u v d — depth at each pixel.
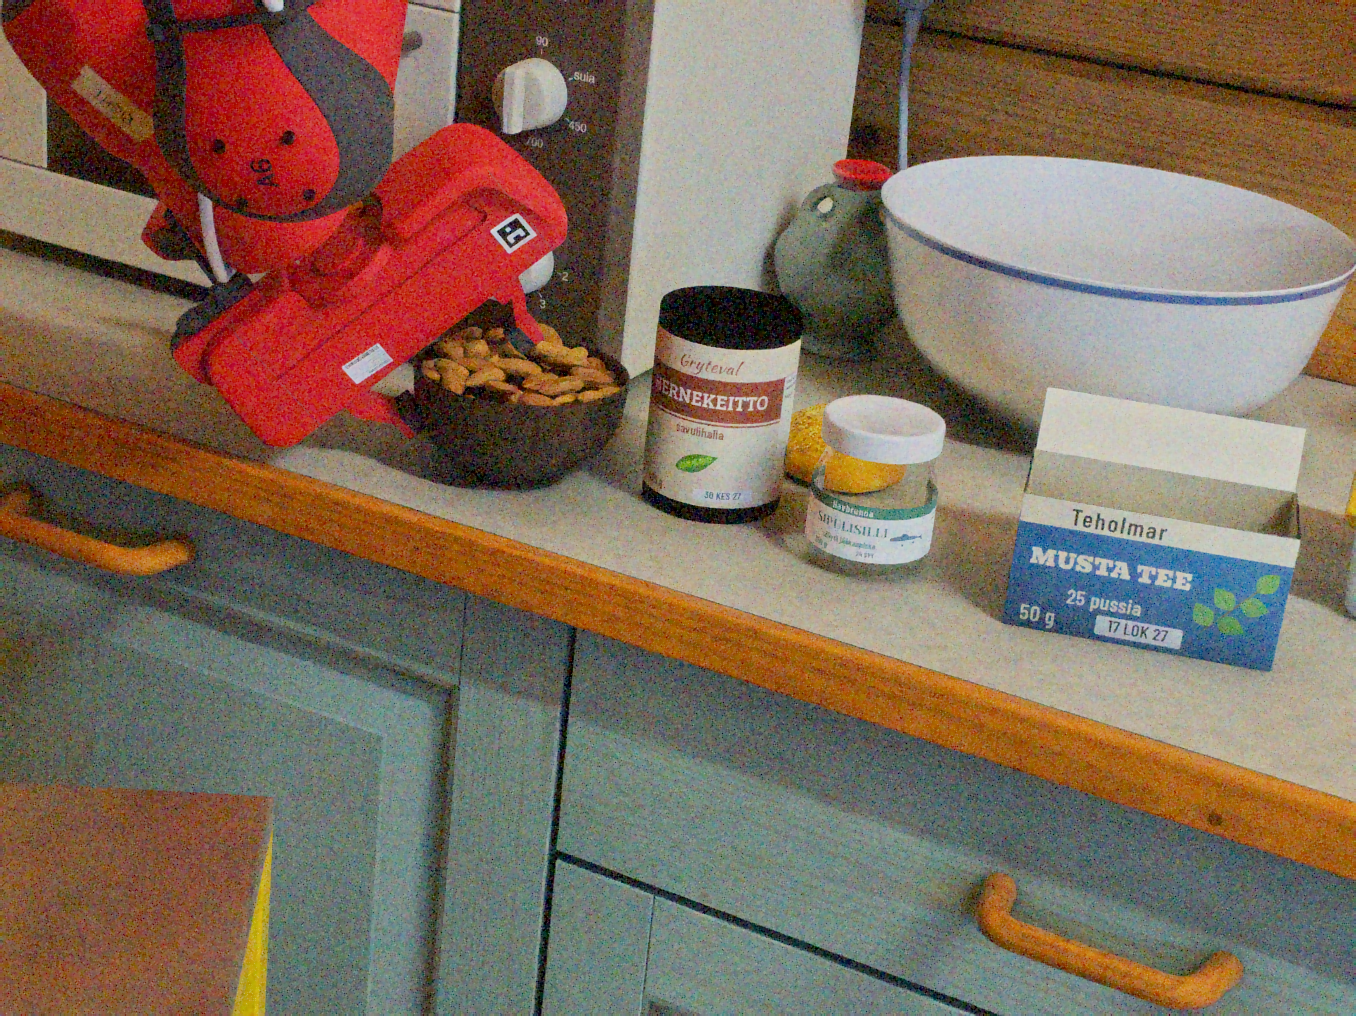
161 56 0.972
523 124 1.297
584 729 1.219
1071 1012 1.134
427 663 1.255
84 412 1.292
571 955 1.270
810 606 1.154
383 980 1.345
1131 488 1.185
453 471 1.268
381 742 1.289
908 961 1.169
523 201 1.179
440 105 1.345
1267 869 1.063
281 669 1.311
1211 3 1.536
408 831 1.305
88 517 1.337
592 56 1.289
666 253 1.387
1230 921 1.080
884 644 1.123
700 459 1.223
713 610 1.138
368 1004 1.354
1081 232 1.534
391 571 1.247
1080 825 1.101
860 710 1.114
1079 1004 1.131
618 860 1.235
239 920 0.968
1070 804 1.100
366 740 1.293
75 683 1.385
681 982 1.241
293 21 0.959
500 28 1.311
